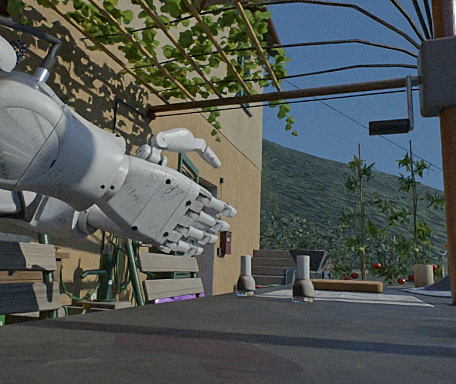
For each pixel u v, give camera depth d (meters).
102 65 3.639
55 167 0.297
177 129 0.408
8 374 0.150
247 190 7.987
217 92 4.057
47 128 0.284
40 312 2.199
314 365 0.182
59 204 0.583
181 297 1.797
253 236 8.310
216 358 0.189
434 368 0.184
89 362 0.173
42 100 0.279
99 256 3.514
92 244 3.430
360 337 0.265
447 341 0.261
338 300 0.582
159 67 3.579
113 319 0.310
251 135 8.384
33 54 2.874
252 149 8.426
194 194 0.406
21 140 0.279
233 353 0.199
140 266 0.936
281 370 0.169
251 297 0.604
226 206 0.451
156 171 0.375
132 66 4.115
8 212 0.547
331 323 0.332
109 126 3.711
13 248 0.648
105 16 2.865
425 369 0.182
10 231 2.646
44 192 0.310
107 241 3.631
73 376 0.151
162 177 0.379
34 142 0.284
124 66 3.590
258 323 0.316
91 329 0.260
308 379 0.158
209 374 0.160
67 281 3.134
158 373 0.159
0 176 0.282
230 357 0.189
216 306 0.444
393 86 3.592
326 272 4.315
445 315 0.433
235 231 7.178
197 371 0.164
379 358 0.202
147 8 2.770
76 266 3.234
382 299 0.649
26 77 0.338
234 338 0.245
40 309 0.654
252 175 8.372
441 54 0.647
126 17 3.044
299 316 0.375
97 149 0.319
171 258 1.121
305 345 0.230
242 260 0.644
